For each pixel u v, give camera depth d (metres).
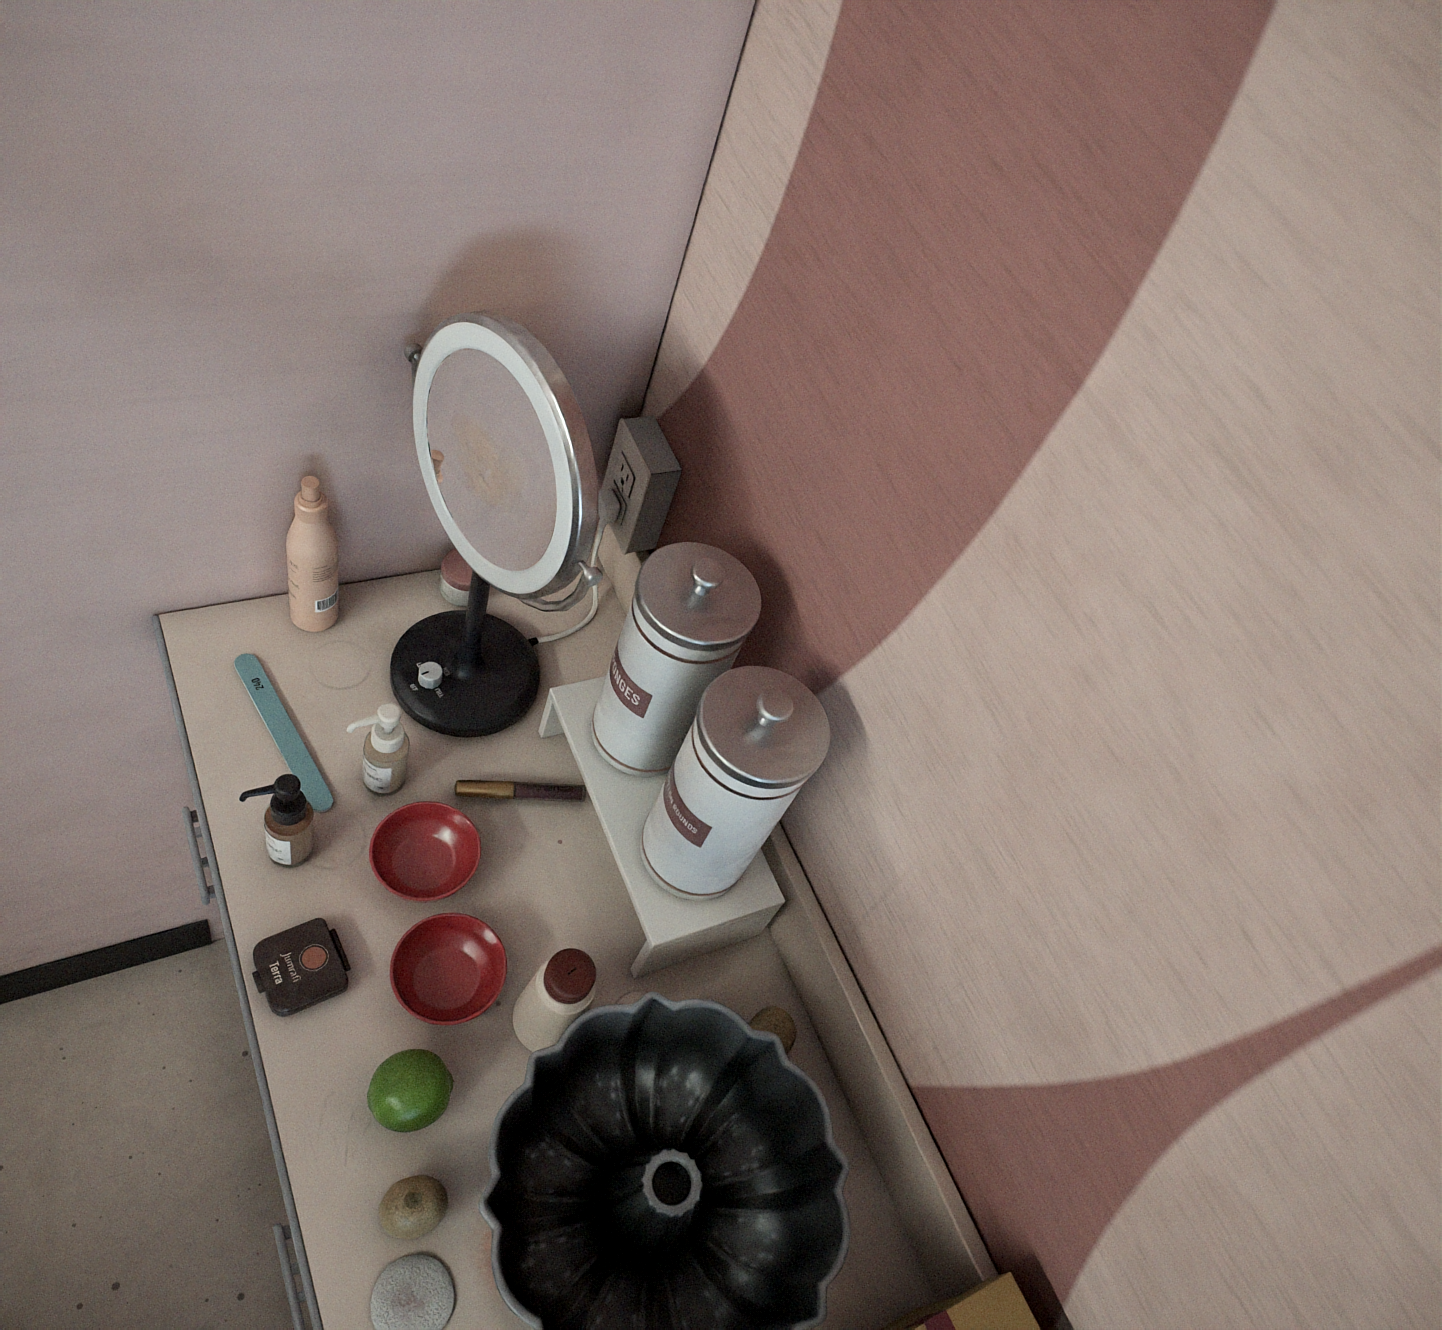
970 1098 0.849
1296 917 0.566
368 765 0.996
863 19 0.719
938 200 0.689
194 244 0.793
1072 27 0.580
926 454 0.744
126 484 0.942
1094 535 0.630
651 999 0.891
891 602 0.810
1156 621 0.605
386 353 0.934
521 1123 0.876
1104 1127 0.724
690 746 0.838
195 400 0.900
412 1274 0.834
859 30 0.724
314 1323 0.807
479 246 0.885
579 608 1.207
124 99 0.699
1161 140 0.547
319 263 0.843
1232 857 0.593
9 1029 1.595
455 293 0.912
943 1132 0.892
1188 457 0.567
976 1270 0.856
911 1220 0.927
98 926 1.544
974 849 0.782
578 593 0.862
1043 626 0.679
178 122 0.722
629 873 0.966
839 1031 0.971
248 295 0.842
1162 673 0.608
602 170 0.874
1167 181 0.549
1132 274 0.576
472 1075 0.922
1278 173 0.499
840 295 0.794
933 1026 0.874
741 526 0.984
